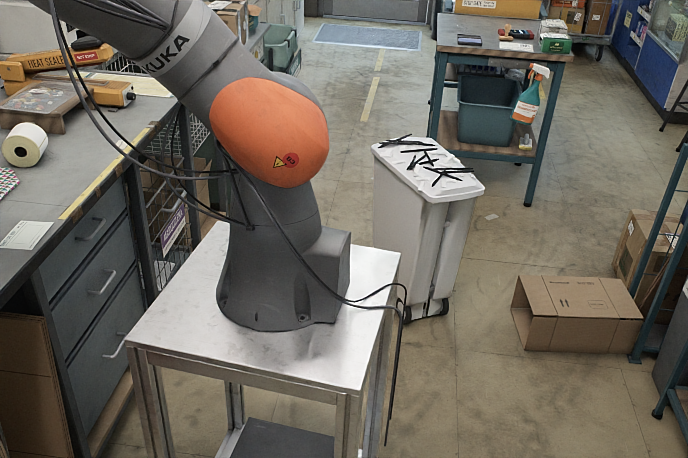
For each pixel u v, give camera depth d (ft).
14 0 6.918
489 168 11.772
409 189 7.086
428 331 7.944
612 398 7.143
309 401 6.913
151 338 3.744
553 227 10.136
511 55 9.215
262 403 6.861
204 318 3.911
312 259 3.748
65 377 5.029
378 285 4.264
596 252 9.593
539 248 9.614
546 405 7.014
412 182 6.914
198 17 2.946
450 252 7.424
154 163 8.809
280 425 5.610
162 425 4.168
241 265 3.758
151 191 8.758
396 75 15.811
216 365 3.668
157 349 3.705
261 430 5.556
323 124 3.331
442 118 11.256
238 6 8.717
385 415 6.797
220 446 5.836
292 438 5.499
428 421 6.755
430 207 6.838
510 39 9.552
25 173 5.144
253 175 3.361
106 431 5.915
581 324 7.479
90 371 5.695
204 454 6.287
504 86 11.035
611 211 10.643
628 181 11.580
